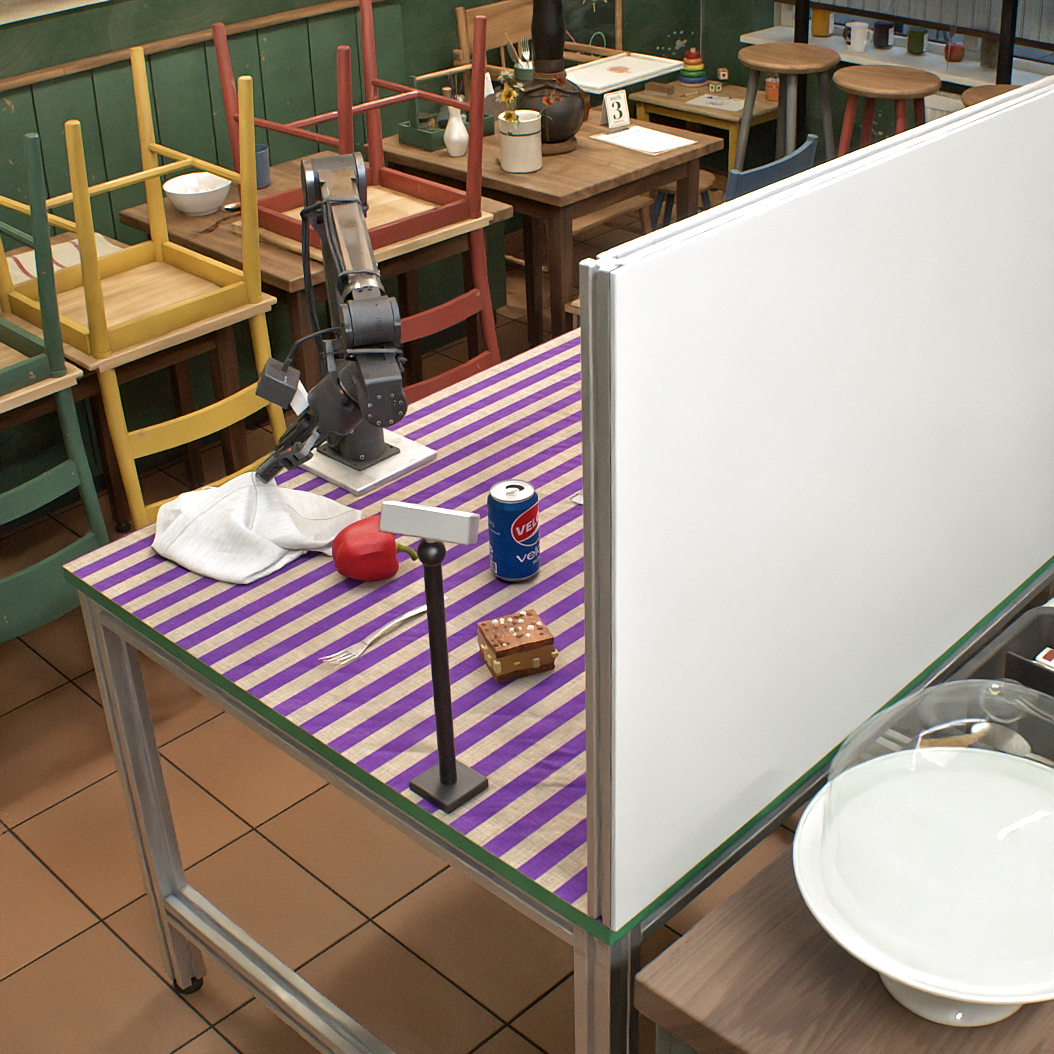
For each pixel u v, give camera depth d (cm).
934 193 135.7
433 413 233.1
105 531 272.7
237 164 318.8
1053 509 185.7
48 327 253.3
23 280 305.6
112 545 201.6
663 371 113.4
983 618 181.4
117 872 260.6
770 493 131.3
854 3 507.5
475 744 162.4
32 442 358.6
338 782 166.8
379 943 244.6
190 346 290.5
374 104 316.5
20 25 364.5
